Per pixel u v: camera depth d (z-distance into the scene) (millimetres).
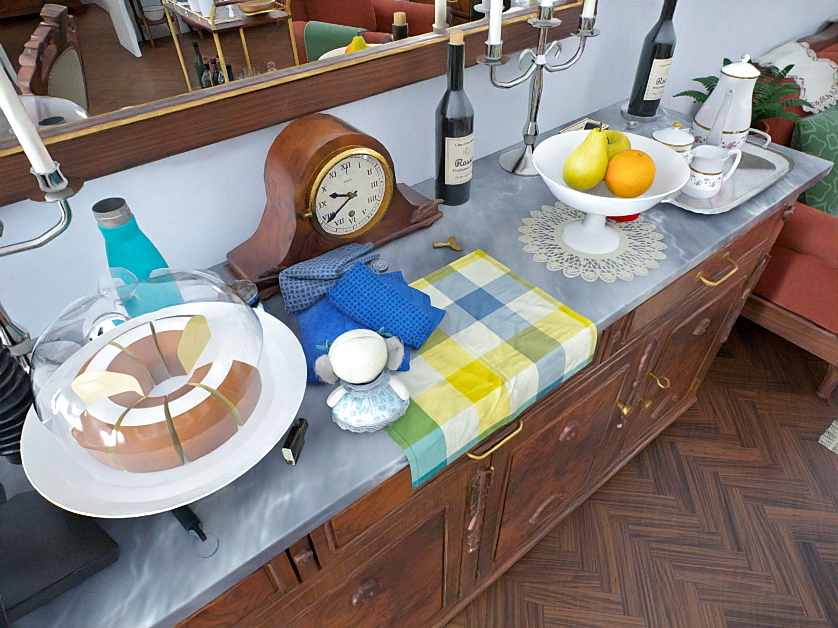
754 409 1816
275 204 868
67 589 529
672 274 908
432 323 782
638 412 1374
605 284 886
